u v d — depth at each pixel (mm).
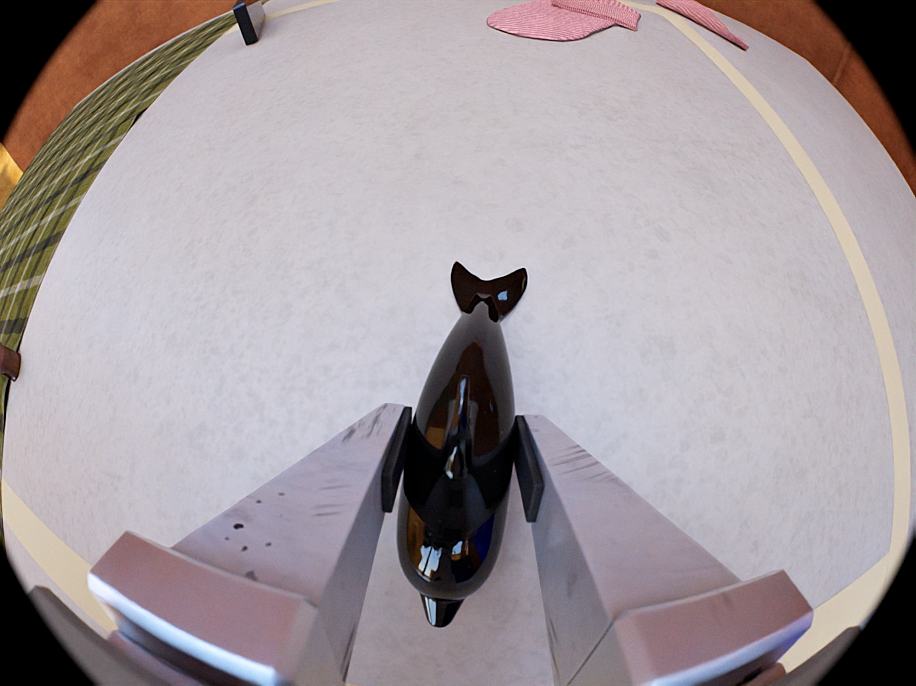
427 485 76
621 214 152
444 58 217
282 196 166
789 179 169
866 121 355
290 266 148
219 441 120
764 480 104
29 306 161
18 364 138
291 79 222
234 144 192
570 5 263
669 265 141
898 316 125
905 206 181
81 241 179
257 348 134
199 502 111
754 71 248
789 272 139
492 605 97
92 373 134
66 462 114
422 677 87
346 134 183
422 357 130
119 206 186
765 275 139
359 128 184
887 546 72
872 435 101
